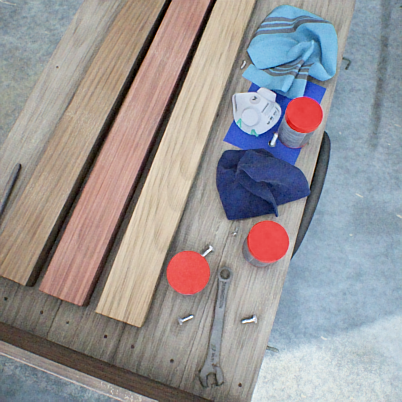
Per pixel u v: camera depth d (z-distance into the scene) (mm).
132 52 834
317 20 858
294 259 1323
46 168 749
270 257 647
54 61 872
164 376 676
